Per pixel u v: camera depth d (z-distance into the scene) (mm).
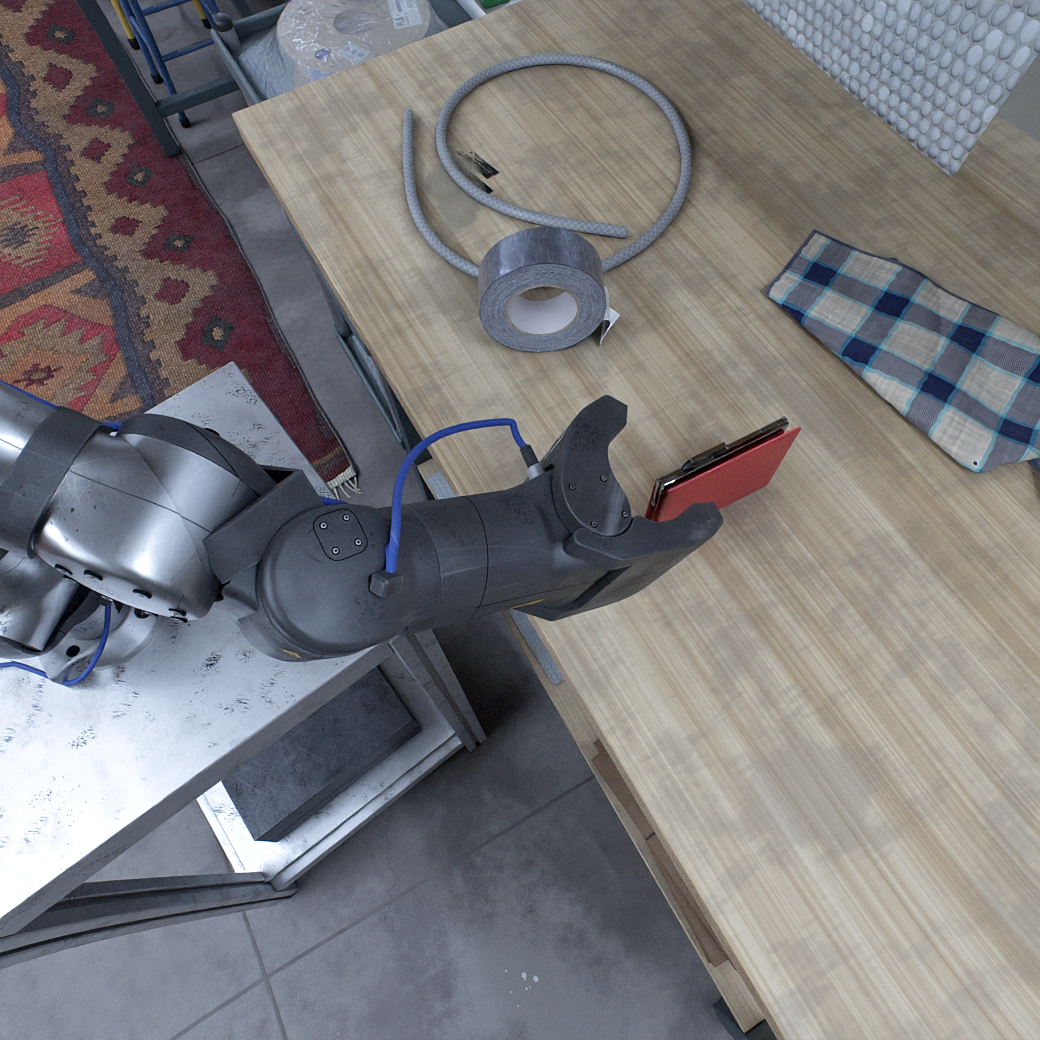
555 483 390
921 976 427
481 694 1400
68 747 606
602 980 1196
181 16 2349
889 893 444
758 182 699
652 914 1233
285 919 1255
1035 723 481
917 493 555
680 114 744
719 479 493
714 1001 1177
